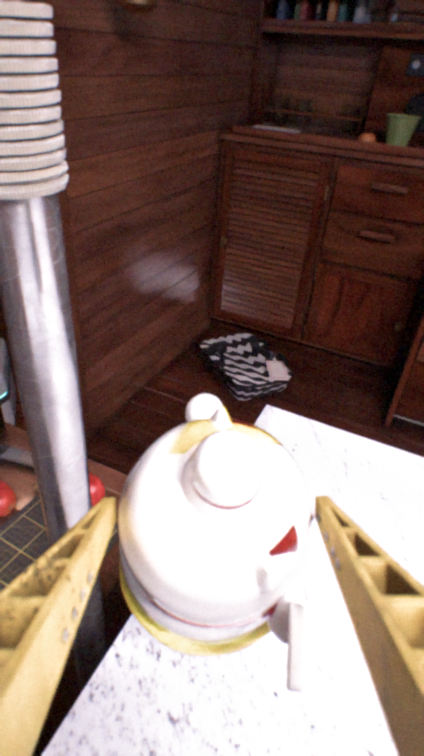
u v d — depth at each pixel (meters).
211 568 0.125
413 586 0.100
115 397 1.727
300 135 1.722
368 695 0.374
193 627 0.157
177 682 0.373
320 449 0.605
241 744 0.343
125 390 1.780
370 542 0.119
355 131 2.108
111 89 1.234
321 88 2.087
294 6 1.930
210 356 1.981
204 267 2.099
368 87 2.010
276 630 0.159
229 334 2.327
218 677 0.378
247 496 0.122
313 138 1.707
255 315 2.176
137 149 1.409
